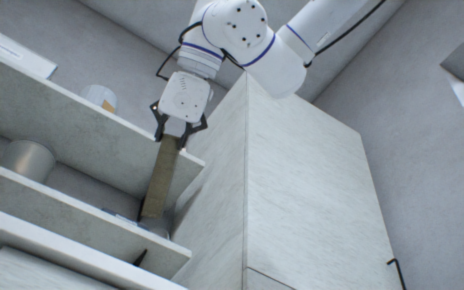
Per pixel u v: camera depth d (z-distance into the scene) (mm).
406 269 1663
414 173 1842
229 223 1441
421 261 1626
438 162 1767
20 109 1643
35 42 2123
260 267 1262
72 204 1367
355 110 2392
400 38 2358
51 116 1656
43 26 2224
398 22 2442
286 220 1454
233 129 1791
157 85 2423
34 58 1683
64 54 2179
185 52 1204
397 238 1762
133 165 1769
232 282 1260
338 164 1866
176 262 1493
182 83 1217
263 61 1135
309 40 1143
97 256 827
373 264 1560
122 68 2352
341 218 1630
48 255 799
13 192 1341
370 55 2519
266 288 1226
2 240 781
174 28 2591
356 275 1472
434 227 1646
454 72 2044
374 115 2236
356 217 1688
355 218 1680
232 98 1972
